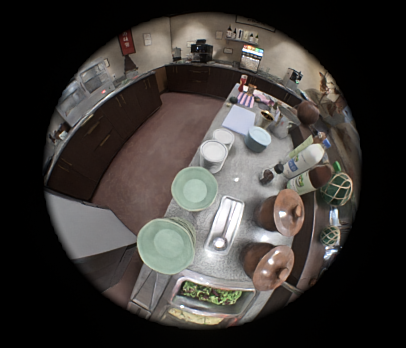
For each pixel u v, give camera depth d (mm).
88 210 576
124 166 1307
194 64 1516
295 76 938
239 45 1089
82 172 781
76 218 354
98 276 248
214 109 1978
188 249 150
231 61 1552
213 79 1778
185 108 1964
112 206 1030
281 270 107
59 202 259
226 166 402
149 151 1434
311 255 146
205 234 291
